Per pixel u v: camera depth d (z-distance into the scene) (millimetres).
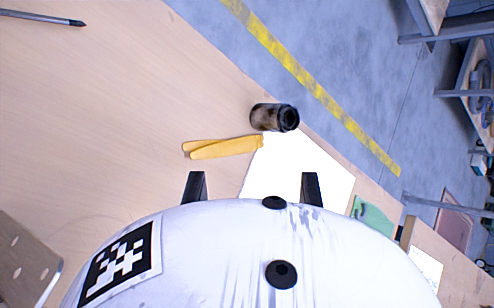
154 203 397
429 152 3281
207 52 421
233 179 478
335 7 1977
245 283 52
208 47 421
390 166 2757
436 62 3089
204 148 425
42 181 317
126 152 366
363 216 742
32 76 302
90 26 328
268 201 67
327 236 62
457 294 1332
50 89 312
